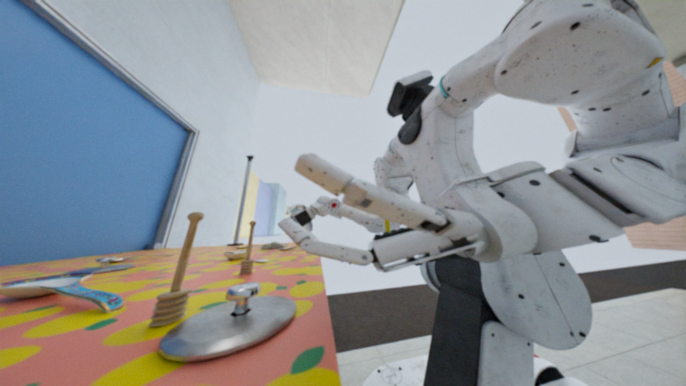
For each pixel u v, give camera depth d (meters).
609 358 0.825
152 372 0.084
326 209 0.708
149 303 0.170
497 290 0.235
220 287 0.213
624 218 0.126
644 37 0.172
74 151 0.569
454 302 0.312
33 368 0.089
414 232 0.127
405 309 1.391
